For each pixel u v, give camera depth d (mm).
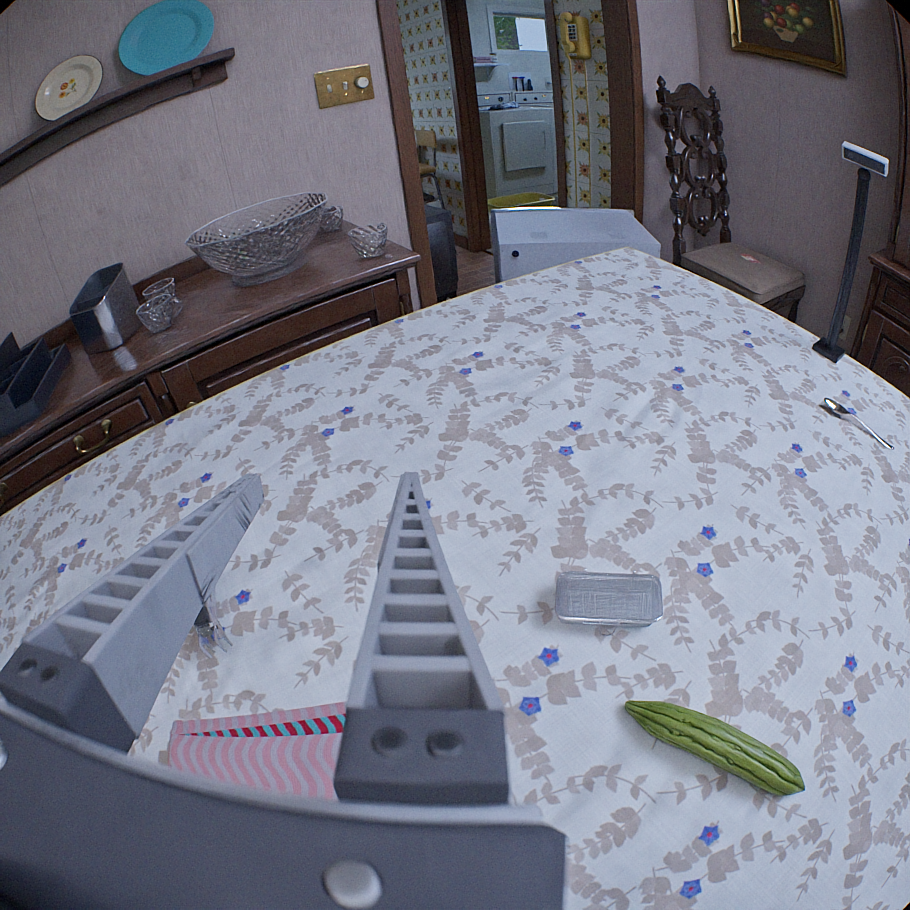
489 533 536
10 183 689
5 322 885
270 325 904
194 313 913
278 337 928
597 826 302
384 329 900
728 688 368
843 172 1202
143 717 74
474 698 68
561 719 378
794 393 656
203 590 106
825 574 428
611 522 527
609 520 529
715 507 521
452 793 51
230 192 1083
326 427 702
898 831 191
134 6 581
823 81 1009
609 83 1502
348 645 452
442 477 605
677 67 1441
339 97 1057
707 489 542
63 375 834
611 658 413
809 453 561
